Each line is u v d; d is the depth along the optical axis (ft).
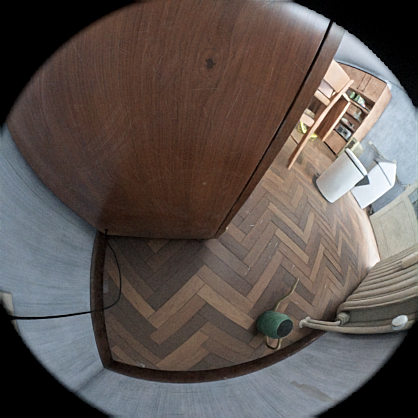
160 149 0.421
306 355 0.664
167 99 0.258
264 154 0.479
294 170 2.885
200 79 0.215
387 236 2.118
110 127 0.286
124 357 0.657
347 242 2.186
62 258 0.567
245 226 1.840
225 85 0.234
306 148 4.103
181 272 1.403
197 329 1.103
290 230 1.964
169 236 1.349
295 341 1.068
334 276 1.685
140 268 1.317
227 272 1.498
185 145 0.421
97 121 0.245
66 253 0.631
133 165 0.466
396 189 1.914
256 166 0.552
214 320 1.189
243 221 1.872
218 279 1.440
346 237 2.258
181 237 1.397
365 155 3.776
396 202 1.629
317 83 0.164
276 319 1.013
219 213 0.928
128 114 0.268
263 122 0.342
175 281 1.339
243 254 1.641
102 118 0.244
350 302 0.806
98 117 0.234
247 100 0.275
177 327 1.075
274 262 1.656
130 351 0.743
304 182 2.745
